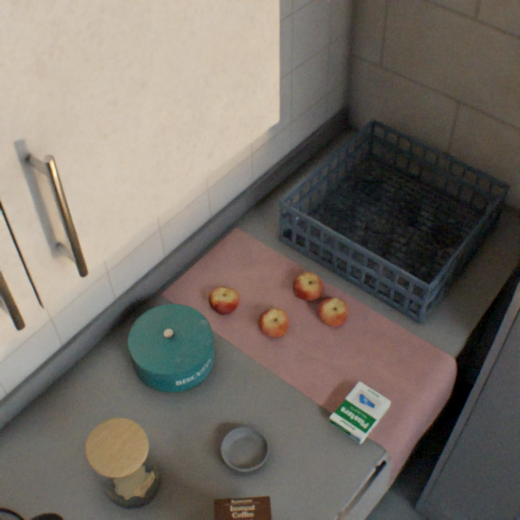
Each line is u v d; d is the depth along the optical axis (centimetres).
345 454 124.2
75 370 137.5
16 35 56.5
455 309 145.1
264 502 104.5
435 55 153.1
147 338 133.5
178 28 72.9
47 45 59.9
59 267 76.9
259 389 133.9
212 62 80.8
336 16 156.0
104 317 139.1
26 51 58.3
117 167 76.6
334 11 154.2
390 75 166.1
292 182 172.1
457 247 155.7
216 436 127.4
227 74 84.4
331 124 178.7
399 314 144.8
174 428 128.7
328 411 130.3
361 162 174.9
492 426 148.9
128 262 138.9
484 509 174.1
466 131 160.9
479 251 155.8
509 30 135.5
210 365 135.7
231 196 158.8
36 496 119.5
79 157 70.9
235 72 85.5
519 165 156.0
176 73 76.6
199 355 130.8
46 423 129.5
